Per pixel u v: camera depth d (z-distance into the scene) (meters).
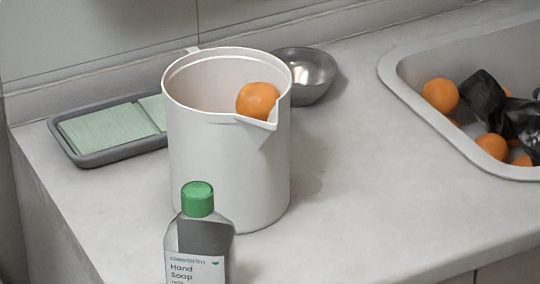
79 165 1.694
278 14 1.910
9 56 1.737
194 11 1.838
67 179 1.683
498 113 1.943
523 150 1.964
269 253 1.548
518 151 1.962
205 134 1.494
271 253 1.548
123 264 1.535
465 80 1.977
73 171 1.698
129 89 1.849
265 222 1.583
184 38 1.854
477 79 1.952
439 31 1.999
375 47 1.960
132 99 1.801
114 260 1.541
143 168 1.701
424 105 1.809
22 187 1.814
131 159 1.719
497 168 1.678
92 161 1.686
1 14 1.698
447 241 1.562
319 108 1.818
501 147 1.888
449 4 2.050
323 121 1.789
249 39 1.902
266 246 1.559
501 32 1.993
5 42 1.723
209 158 1.513
